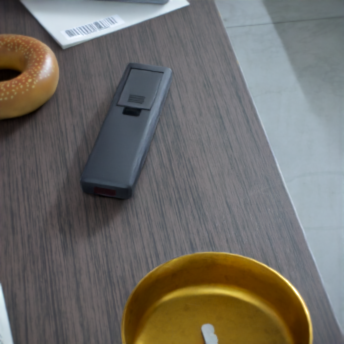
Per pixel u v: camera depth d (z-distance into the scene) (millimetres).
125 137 701
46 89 741
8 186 689
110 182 663
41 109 757
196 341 584
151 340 584
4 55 773
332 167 1597
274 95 1745
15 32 839
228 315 600
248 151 723
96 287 618
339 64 1822
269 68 1809
